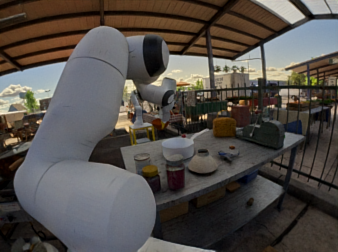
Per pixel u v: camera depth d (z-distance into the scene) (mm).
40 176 139
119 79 209
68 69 172
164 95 668
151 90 687
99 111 177
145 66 294
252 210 938
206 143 1045
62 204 110
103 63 185
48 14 3634
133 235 109
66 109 156
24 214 734
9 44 4041
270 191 1088
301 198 1104
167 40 7569
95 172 136
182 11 5204
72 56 181
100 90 178
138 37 284
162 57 289
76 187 119
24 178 144
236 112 1396
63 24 4437
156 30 6307
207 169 629
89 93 168
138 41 278
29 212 137
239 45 8697
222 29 6755
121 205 112
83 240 100
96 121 180
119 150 3396
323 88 856
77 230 101
